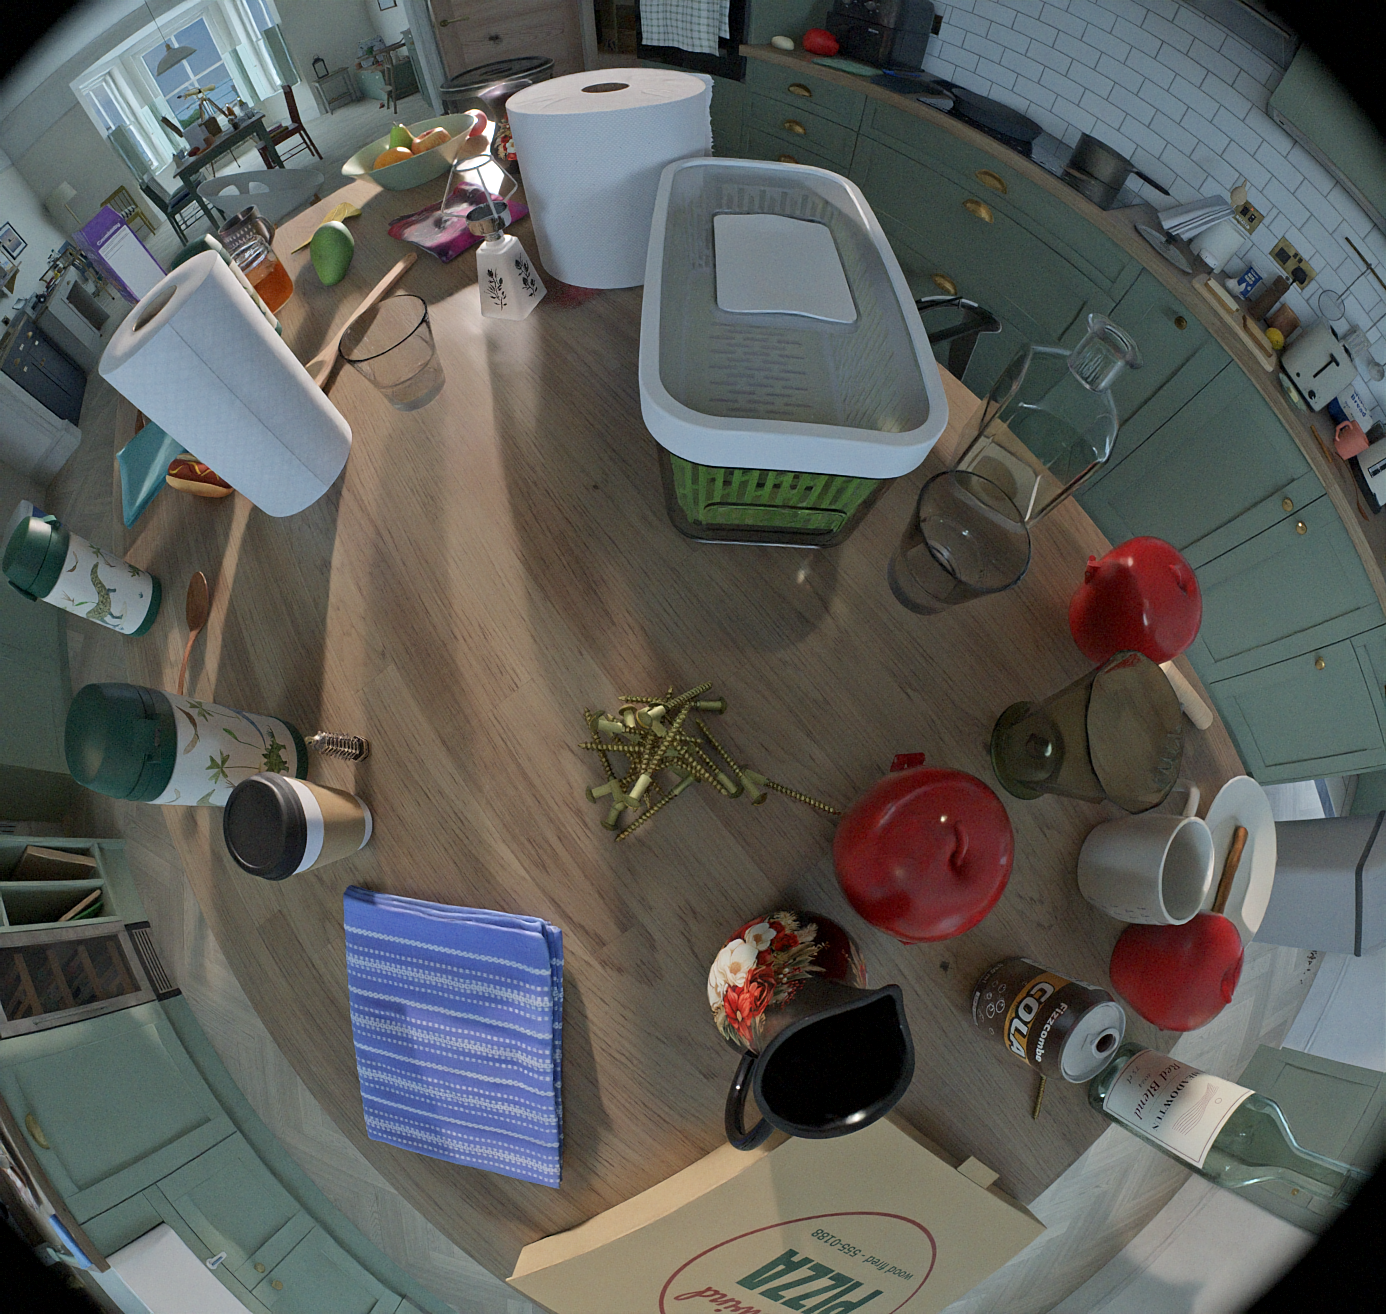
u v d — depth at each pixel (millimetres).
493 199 497
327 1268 530
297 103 2933
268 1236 495
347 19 2149
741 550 378
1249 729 979
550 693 351
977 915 210
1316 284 383
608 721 346
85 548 271
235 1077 921
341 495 399
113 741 162
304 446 351
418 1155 250
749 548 378
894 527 383
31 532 205
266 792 229
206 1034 956
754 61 935
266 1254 430
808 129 1066
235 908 302
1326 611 601
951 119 713
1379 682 463
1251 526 749
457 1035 276
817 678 352
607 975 300
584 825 328
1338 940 483
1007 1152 238
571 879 318
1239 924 262
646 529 383
